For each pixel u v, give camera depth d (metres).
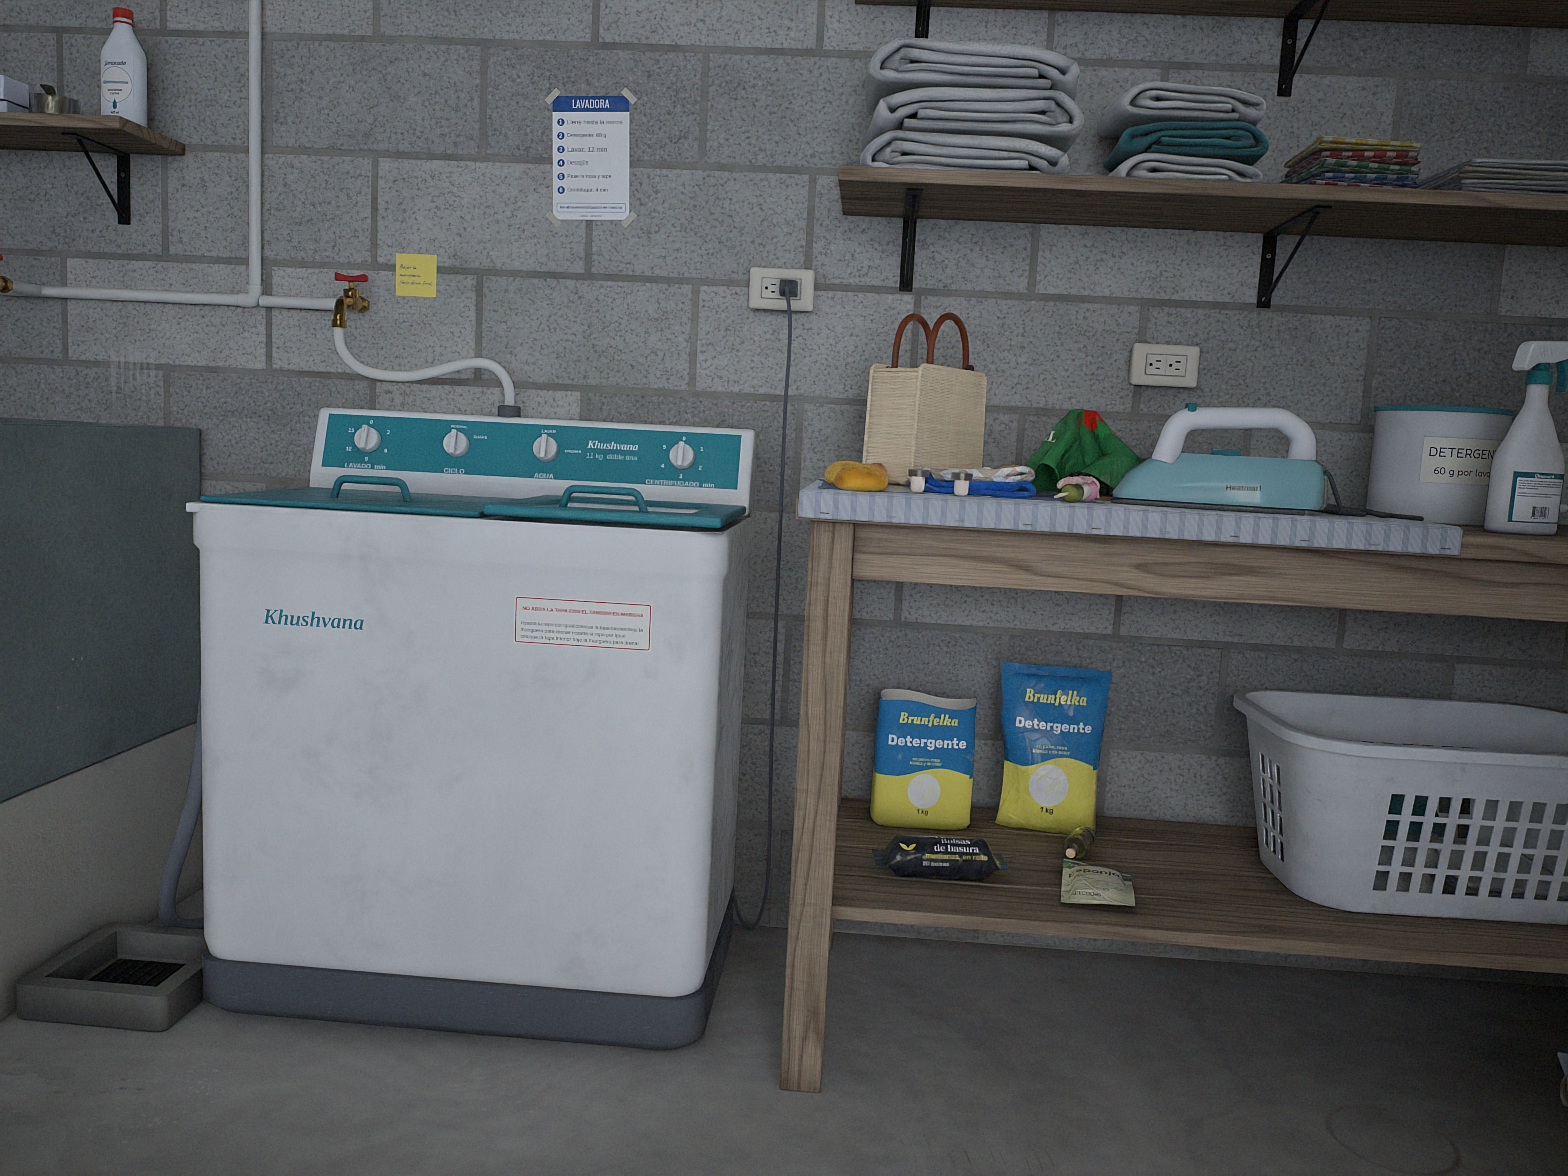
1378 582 1.615
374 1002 1.823
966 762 2.068
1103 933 1.697
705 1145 1.600
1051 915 1.726
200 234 2.237
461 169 2.189
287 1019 1.872
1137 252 2.127
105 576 1.997
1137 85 1.886
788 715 2.274
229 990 1.838
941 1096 1.752
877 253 2.158
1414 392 2.124
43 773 1.872
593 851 1.772
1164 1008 2.070
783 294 2.115
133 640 2.085
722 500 2.078
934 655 2.240
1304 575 1.621
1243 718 2.216
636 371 2.213
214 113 2.208
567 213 2.185
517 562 1.720
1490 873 1.769
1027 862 1.943
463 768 1.770
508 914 1.793
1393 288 2.104
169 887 1.999
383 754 1.776
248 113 2.204
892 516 1.606
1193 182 1.821
